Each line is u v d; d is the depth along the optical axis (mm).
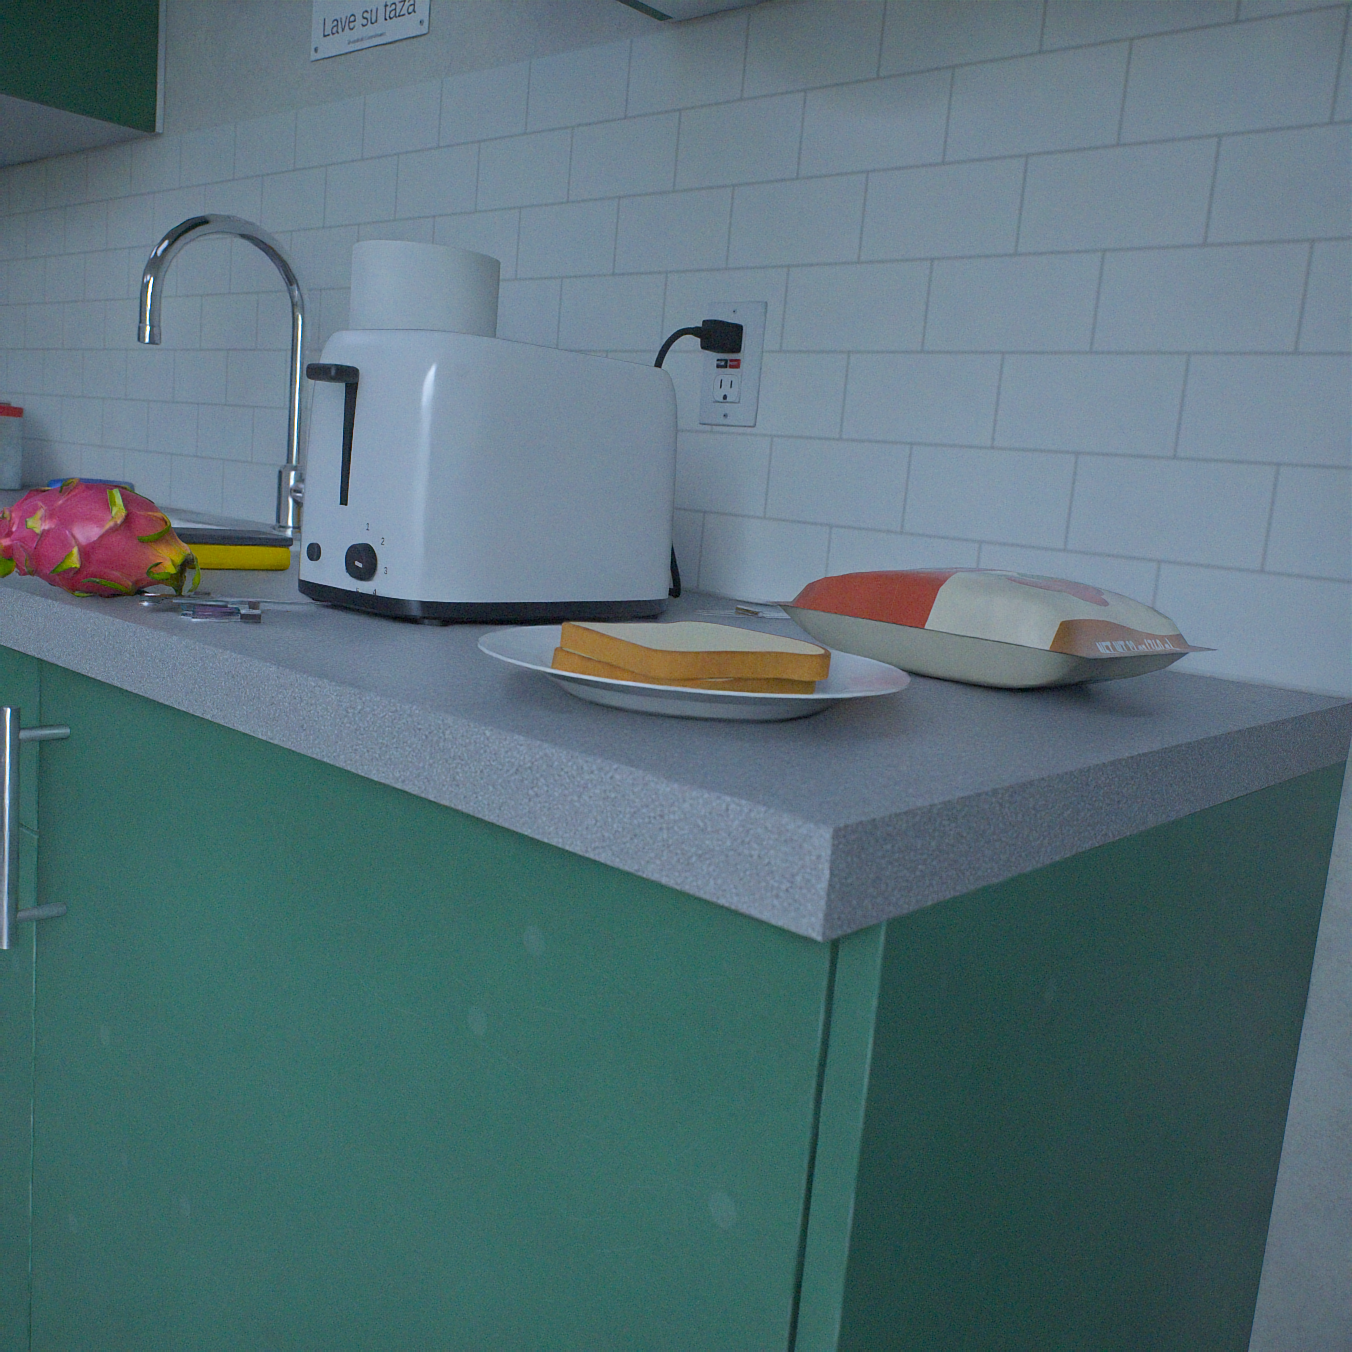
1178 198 959
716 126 1240
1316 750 844
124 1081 883
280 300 1744
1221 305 943
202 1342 829
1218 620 956
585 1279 588
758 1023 513
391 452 849
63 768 920
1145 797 638
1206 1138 804
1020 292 1045
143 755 840
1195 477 962
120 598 864
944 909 503
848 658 730
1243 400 936
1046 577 847
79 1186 939
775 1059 509
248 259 1791
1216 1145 822
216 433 1871
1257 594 937
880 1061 486
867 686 648
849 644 842
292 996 737
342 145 1634
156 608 830
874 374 1139
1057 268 1024
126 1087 881
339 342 892
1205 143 944
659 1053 550
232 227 1495
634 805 496
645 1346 565
